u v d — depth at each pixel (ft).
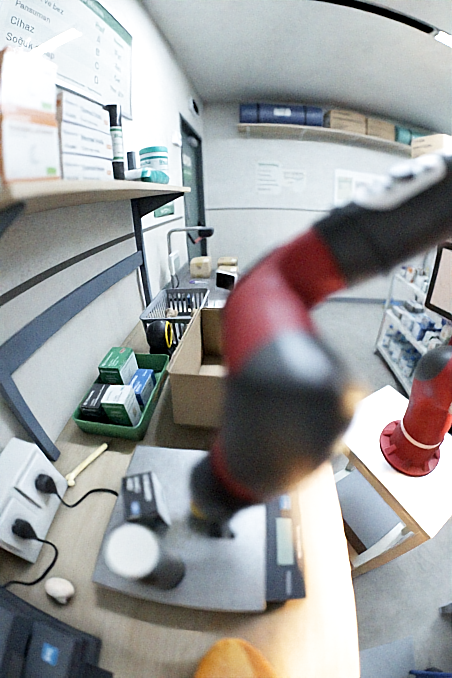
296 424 0.403
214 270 6.451
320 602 0.831
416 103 4.614
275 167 8.370
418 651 1.023
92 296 2.268
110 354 2.295
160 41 2.640
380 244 0.630
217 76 4.998
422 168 0.535
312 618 0.755
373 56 2.937
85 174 1.164
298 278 0.741
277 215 9.381
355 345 8.000
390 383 6.276
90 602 0.767
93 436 1.863
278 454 0.427
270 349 0.496
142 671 0.459
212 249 10.277
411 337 5.432
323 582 0.933
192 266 5.773
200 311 2.576
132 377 2.253
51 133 0.732
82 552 1.036
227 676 0.387
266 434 0.426
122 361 2.195
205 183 8.721
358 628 1.733
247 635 0.704
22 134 0.574
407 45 2.047
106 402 1.742
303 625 0.727
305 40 2.926
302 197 8.916
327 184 8.533
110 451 1.750
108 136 1.281
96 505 1.343
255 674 0.395
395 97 4.736
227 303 0.774
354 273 0.702
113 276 2.662
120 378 2.169
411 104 4.819
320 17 2.007
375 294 10.789
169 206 4.761
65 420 1.980
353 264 0.681
